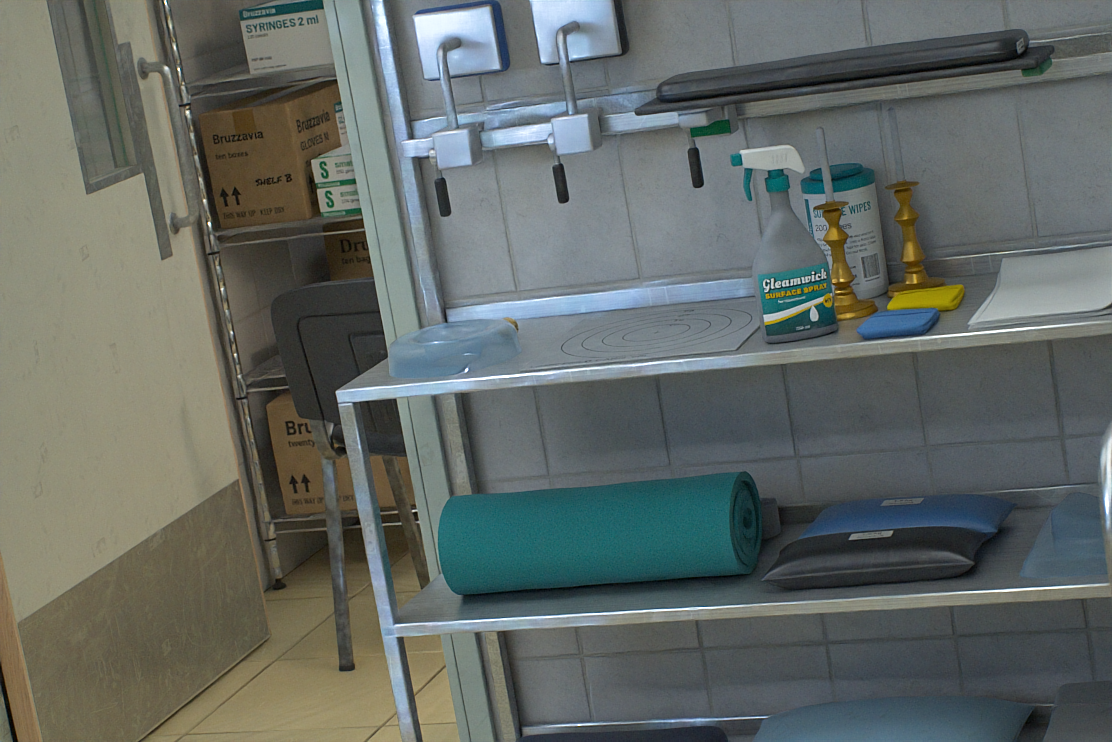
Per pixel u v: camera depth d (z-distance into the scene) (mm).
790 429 4264
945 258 4101
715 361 3846
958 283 4051
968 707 4101
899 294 3961
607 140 4243
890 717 4083
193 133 6112
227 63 6374
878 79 3790
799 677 4363
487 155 4314
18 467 5071
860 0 4060
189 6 6226
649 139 4220
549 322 4288
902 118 4084
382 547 4101
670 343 3959
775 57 4123
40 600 5102
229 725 5415
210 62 6297
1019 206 4059
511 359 4058
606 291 4295
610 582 4104
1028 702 4248
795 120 4138
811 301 3839
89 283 5360
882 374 4193
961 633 4256
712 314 4113
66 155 5321
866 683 4328
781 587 3953
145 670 5433
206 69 6276
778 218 3825
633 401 4337
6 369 5061
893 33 4056
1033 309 3747
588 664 4479
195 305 5750
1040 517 4097
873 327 3777
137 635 5415
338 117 6301
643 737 4328
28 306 5149
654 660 4438
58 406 5217
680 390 4307
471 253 4364
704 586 4042
